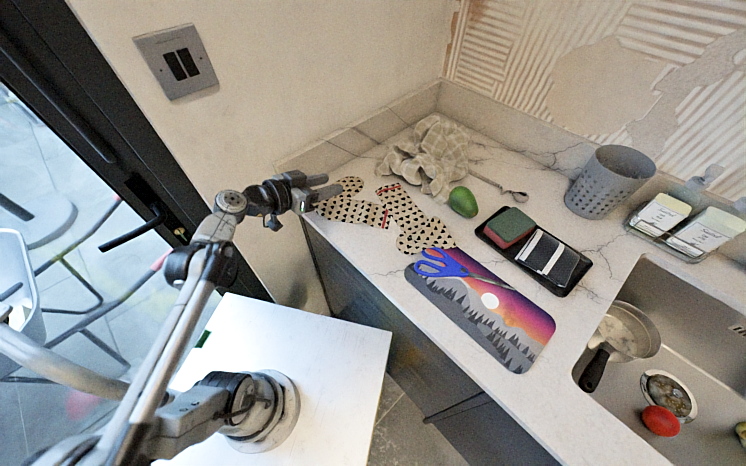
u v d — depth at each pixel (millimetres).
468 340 508
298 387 612
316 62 589
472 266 594
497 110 801
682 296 621
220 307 721
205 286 279
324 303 1337
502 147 839
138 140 530
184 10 403
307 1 507
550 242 603
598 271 590
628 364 683
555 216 679
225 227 366
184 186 640
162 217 597
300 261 987
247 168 625
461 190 651
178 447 306
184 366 639
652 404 632
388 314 706
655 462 405
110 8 356
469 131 888
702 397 641
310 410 587
